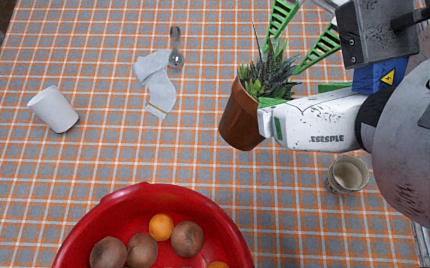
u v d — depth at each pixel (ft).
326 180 2.483
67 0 3.434
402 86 0.523
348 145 0.718
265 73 1.229
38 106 2.516
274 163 2.631
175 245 2.216
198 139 2.744
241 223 2.457
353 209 2.463
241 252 1.948
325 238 2.390
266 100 1.014
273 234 2.417
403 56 0.667
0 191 2.641
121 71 3.051
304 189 2.538
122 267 2.182
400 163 0.496
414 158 0.471
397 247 2.345
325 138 0.723
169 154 2.702
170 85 2.949
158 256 2.380
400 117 0.501
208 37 3.164
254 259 2.355
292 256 2.352
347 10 0.664
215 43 3.133
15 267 2.407
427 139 0.453
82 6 3.391
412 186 0.484
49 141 2.798
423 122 0.461
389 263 2.306
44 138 2.811
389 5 0.652
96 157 2.721
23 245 2.466
